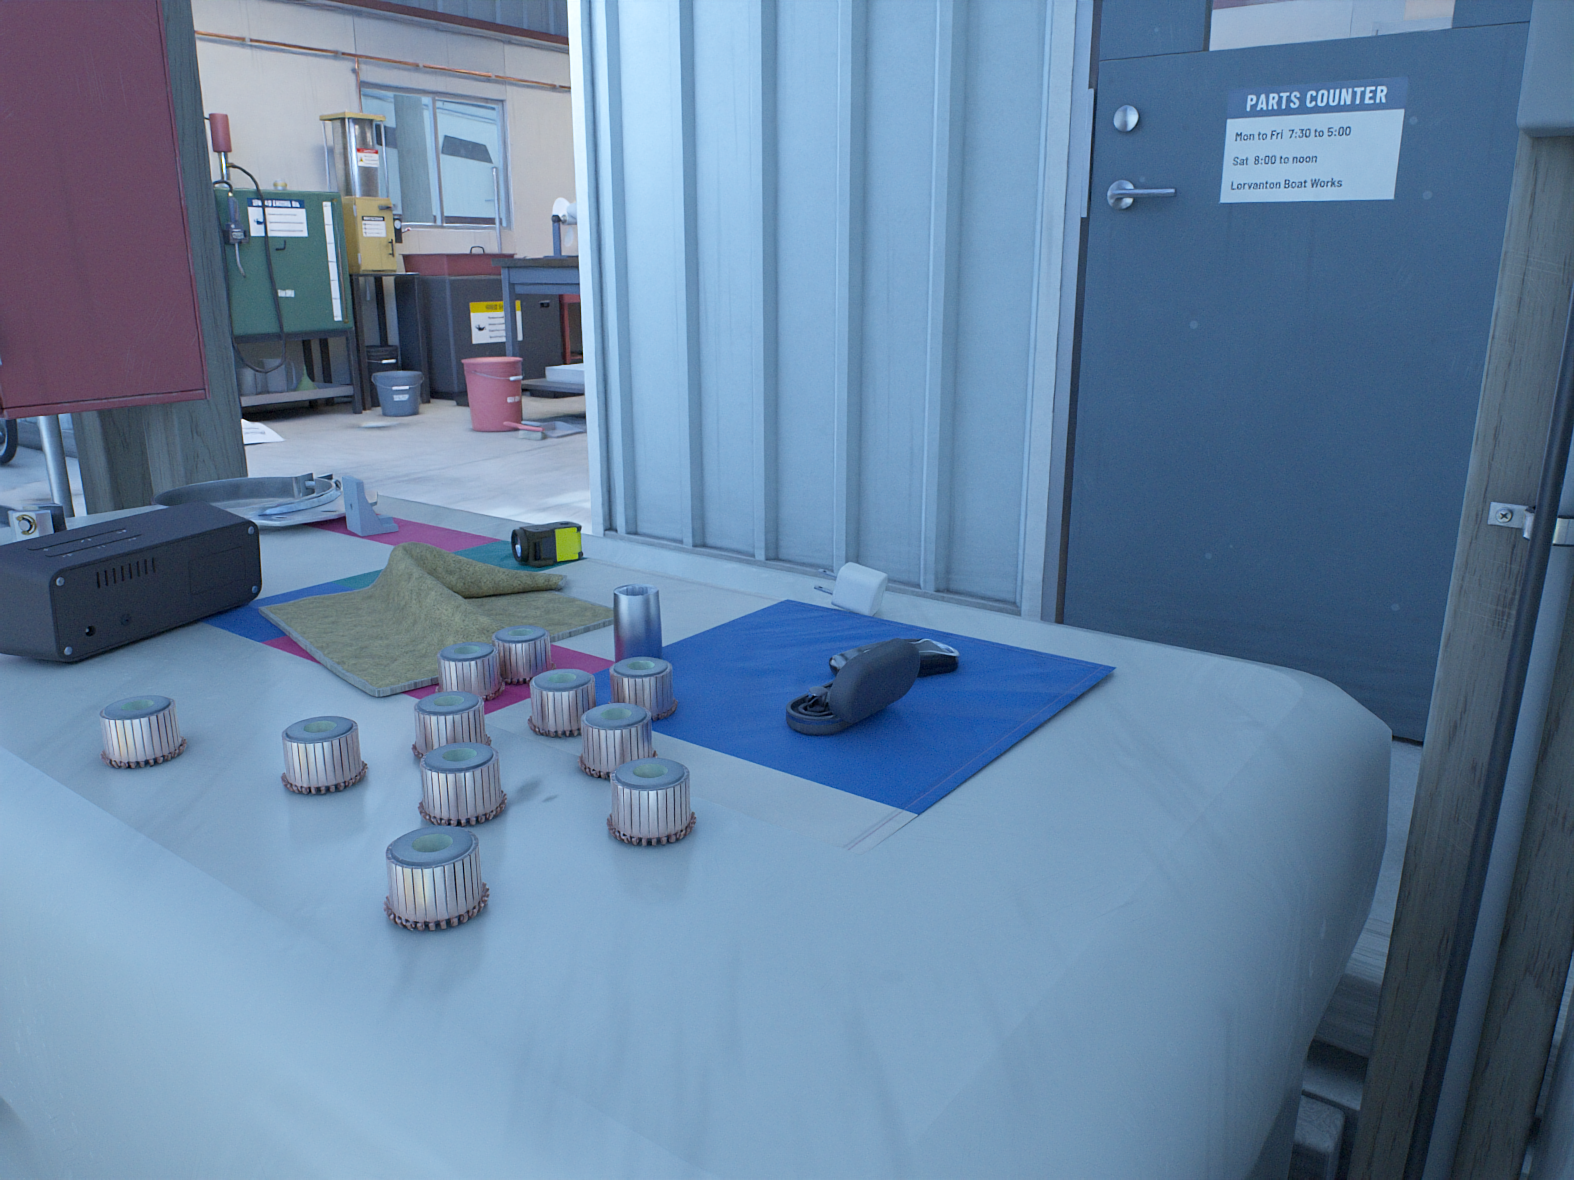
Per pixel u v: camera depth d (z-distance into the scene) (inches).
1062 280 91.79
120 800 20.78
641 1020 14.80
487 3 310.61
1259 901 19.27
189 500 46.27
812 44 101.64
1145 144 85.73
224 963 16.38
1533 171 21.31
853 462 108.49
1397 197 76.67
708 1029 14.64
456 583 32.76
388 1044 14.46
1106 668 27.95
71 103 45.51
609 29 113.97
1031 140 91.82
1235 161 82.23
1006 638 30.88
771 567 116.54
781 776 22.10
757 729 24.33
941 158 95.70
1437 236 75.79
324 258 256.98
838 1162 12.42
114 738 21.99
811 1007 15.11
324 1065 14.62
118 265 48.02
